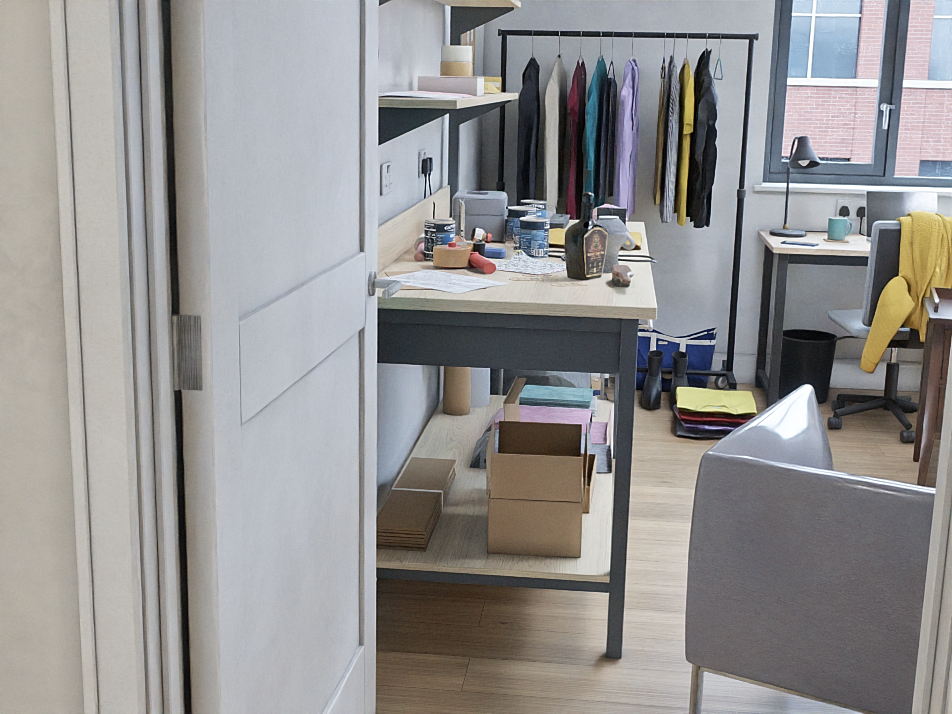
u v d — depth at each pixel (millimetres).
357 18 2356
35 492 1573
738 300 5961
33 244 1504
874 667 2260
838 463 4781
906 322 4945
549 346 3020
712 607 2405
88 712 1602
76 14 1418
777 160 5969
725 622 2396
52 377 1537
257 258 1843
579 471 3139
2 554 1597
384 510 3339
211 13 1576
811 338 5804
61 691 1630
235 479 1763
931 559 1517
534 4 5780
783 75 5884
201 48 1558
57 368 1534
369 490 2623
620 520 3051
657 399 5497
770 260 5811
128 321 1497
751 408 5043
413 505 3382
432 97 2976
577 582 3103
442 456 4027
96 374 1508
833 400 5535
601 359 3012
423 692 2935
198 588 1717
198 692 1751
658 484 4486
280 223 1945
